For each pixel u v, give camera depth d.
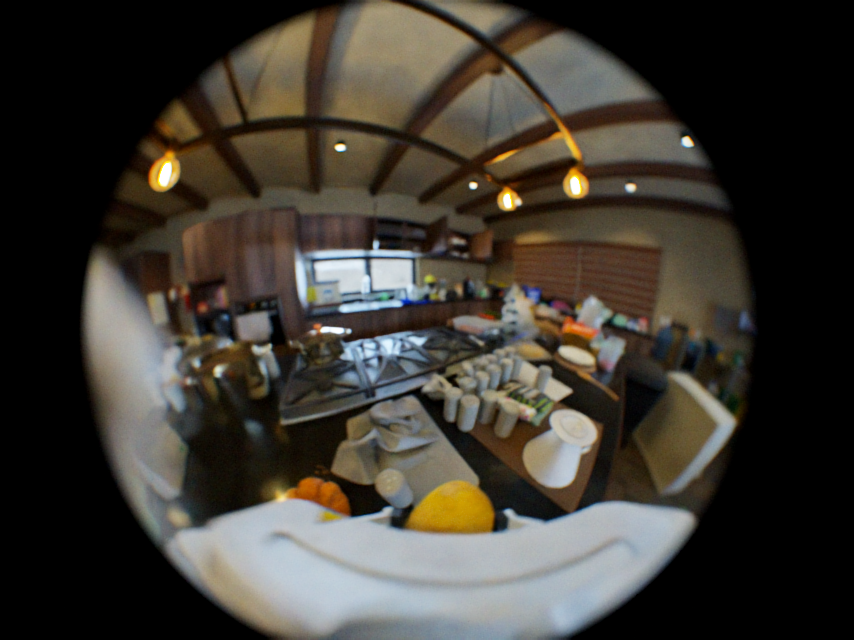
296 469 0.249
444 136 1.063
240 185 1.034
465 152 1.293
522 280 3.060
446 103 0.575
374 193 2.087
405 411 0.429
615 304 1.590
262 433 0.312
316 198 1.794
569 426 0.226
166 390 0.191
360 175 1.728
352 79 0.341
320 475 0.251
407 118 0.824
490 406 0.371
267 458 0.250
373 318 2.196
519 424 0.378
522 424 0.376
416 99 0.607
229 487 0.142
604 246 1.539
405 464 0.292
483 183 1.938
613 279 1.546
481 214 3.223
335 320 1.946
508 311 0.941
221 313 1.166
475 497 0.077
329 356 0.612
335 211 2.003
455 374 0.646
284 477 0.222
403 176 1.864
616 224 1.267
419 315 2.549
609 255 1.509
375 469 0.281
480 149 1.201
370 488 0.243
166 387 0.192
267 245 1.275
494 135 0.942
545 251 2.477
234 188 1.018
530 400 0.405
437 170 1.715
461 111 0.711
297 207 1.709
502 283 3.309
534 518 0.156
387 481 0.193
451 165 1.580
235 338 1.320
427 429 0.391
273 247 1.336
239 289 1.248
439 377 0.510
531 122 0.638
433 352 0.836
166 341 0.789
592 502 0.133
